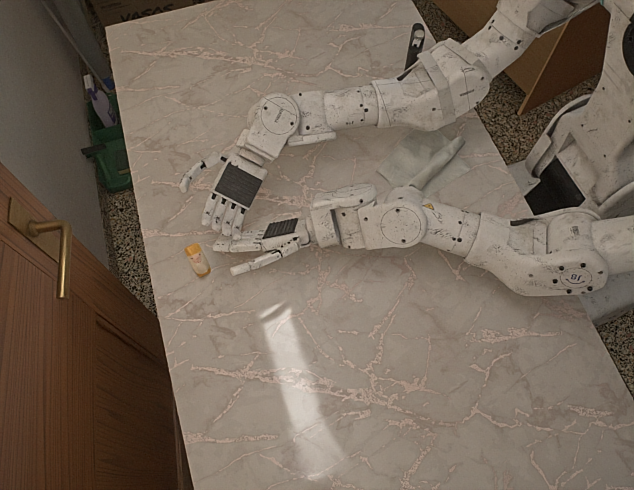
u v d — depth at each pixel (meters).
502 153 2.000
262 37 1.254
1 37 1.330
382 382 0.905
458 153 1.106
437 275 0.989
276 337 0.941
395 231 0.839
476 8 1.979
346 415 0.883
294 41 1.247
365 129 1.134
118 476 0.930
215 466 0.850
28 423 0.644
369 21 1.274
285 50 1.235
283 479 0.841
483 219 0.838
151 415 1.187
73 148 1.711
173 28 1.271
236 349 0.932
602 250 0.762
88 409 0.830
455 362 0.919
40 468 0.653
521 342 0.932
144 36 1.261
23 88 1.393
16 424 0.616
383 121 0.971
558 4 0.854
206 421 0.880
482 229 0.825
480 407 0.885
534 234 0.838
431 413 0.882
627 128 0.834
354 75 1.199
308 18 1.280
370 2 1.302
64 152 1.602
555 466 0.843
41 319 0.724
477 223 0.837
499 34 0.895
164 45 1.247
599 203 0.998
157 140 1.127
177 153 1.112
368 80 1.193
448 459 0.851
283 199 1.062
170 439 1.309
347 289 0.979
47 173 1.401
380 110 0.952
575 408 0.882
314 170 1.090
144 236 1.029
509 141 2.024
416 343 0.934
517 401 0.889
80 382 0.818
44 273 0.756
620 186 0.935
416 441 0.863
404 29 1.261
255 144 0.897
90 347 0.881
